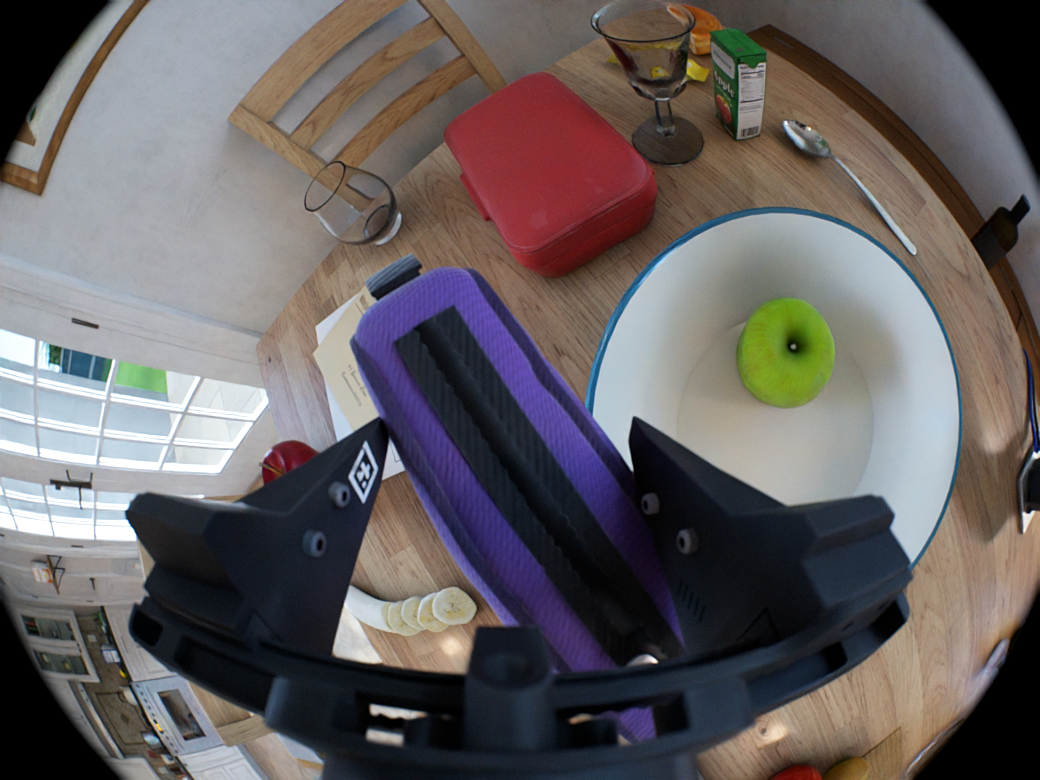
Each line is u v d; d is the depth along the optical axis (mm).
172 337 782
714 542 77
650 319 266
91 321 527
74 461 701
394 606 351
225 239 701
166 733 1065
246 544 56
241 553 54
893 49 246
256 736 293
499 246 388
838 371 243
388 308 112
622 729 96
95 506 912
